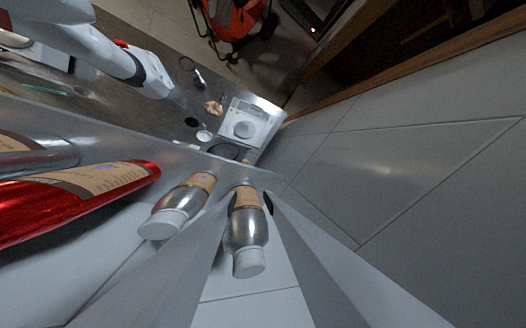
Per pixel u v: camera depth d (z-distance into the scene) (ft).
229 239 0.378
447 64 0.594
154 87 1.330
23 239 0.258
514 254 0.290
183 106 1.624
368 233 0.539
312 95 4.663
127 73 1.037
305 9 3.118
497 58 0.464
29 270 0.348
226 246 0.381
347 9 2.809
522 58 0.415
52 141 0.479
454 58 0.581
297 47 3.851
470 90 0.484
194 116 1.707
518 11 0.465
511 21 0.468
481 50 0.514
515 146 0.352
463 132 0.447
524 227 0.294
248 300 0.462
